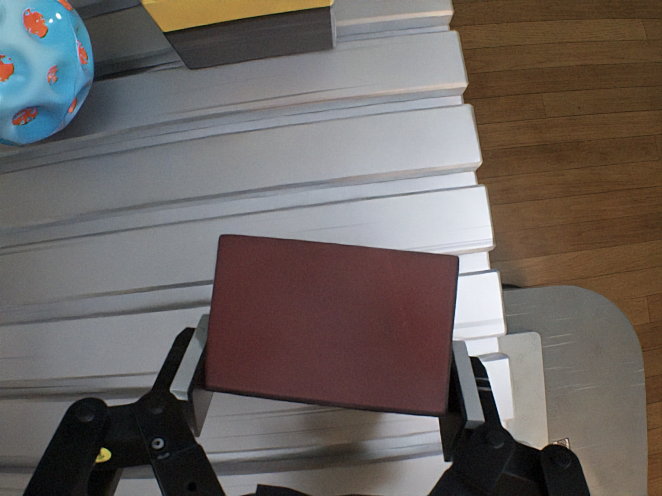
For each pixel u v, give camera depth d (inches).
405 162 7.61
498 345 7.76
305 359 5.40
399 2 7.87
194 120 7.89
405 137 7.65
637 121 35.92
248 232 7.62
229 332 5.46
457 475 4.16
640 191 35.40
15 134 6.49
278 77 7.84
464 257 7.91
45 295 7.69
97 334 7.58
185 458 4.04
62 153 8.40
